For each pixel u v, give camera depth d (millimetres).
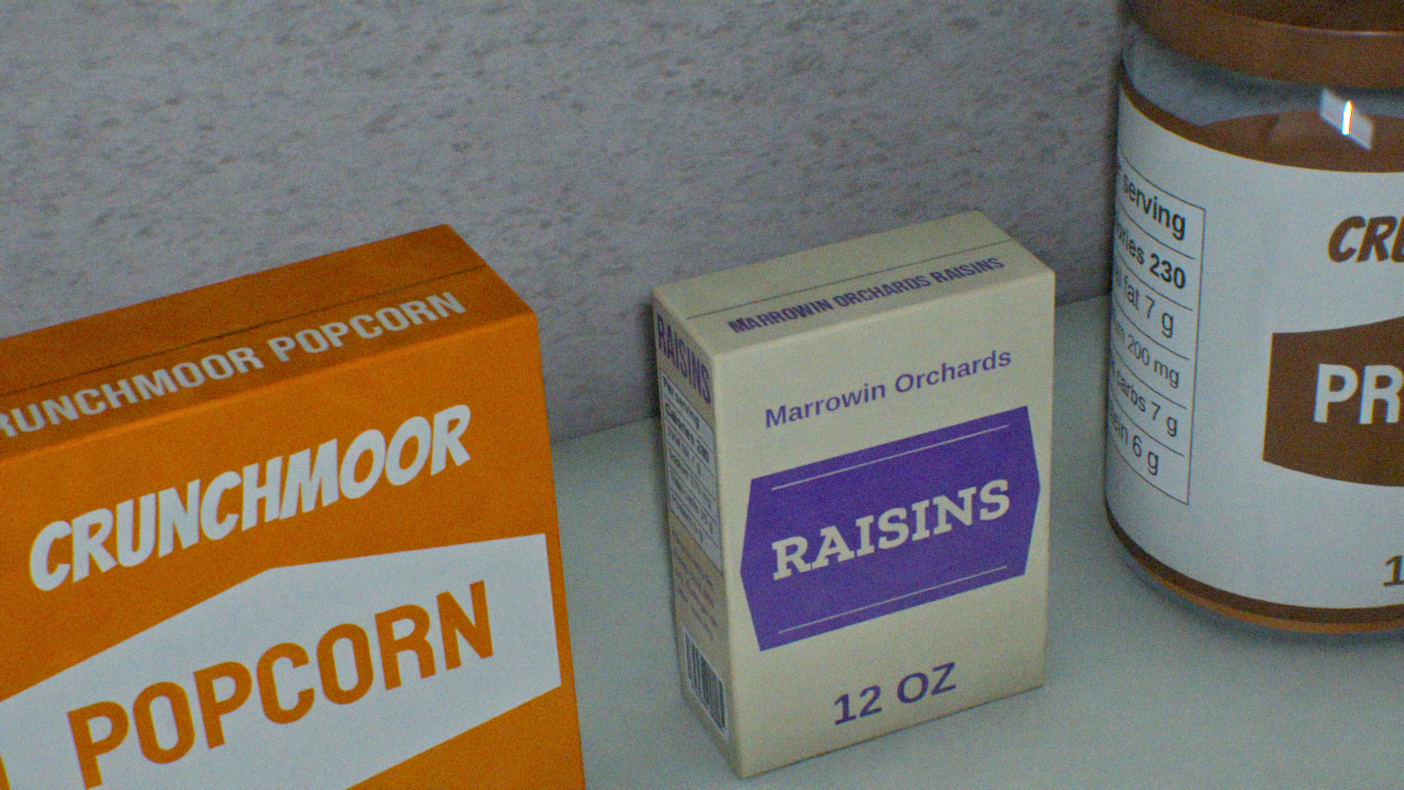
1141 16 666
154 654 563
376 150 767
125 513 542
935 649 683
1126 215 698
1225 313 670
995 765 677
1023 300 636
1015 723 693
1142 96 670
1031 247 895
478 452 579
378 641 590
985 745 685
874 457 641
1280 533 695
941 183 865
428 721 609
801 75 819
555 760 634
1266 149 638
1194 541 714
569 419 845
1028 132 870
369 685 595
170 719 573
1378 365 661
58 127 720
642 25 785
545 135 789
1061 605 743
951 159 862
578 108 790
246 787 592
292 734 591
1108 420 750
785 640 659
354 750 602
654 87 798
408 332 563
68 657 552
